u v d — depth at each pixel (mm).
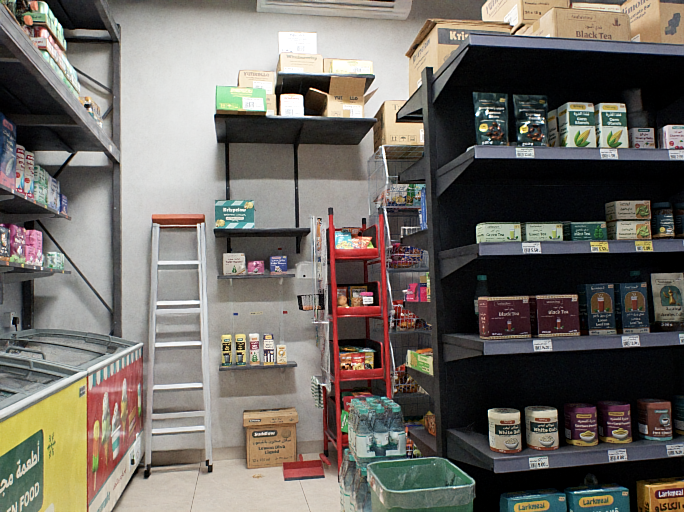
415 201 3646
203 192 3923
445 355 2105
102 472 2540
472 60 1977
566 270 2247
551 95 2291
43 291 3698
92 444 2375
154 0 3959
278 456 3634
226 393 3853
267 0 3964
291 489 3200
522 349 1783
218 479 3415
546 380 2199
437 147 2189
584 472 2199
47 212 3444
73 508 2087
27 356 2359
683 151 1939
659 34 2521
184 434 3787
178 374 3808
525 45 1861
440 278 2142
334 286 3414
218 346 3866
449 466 1886
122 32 3905
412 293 2500
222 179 3952
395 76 4229
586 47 1900
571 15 1991
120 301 3710
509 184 2232
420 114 2672
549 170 2077
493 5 2658
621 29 2030
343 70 3574
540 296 1852
